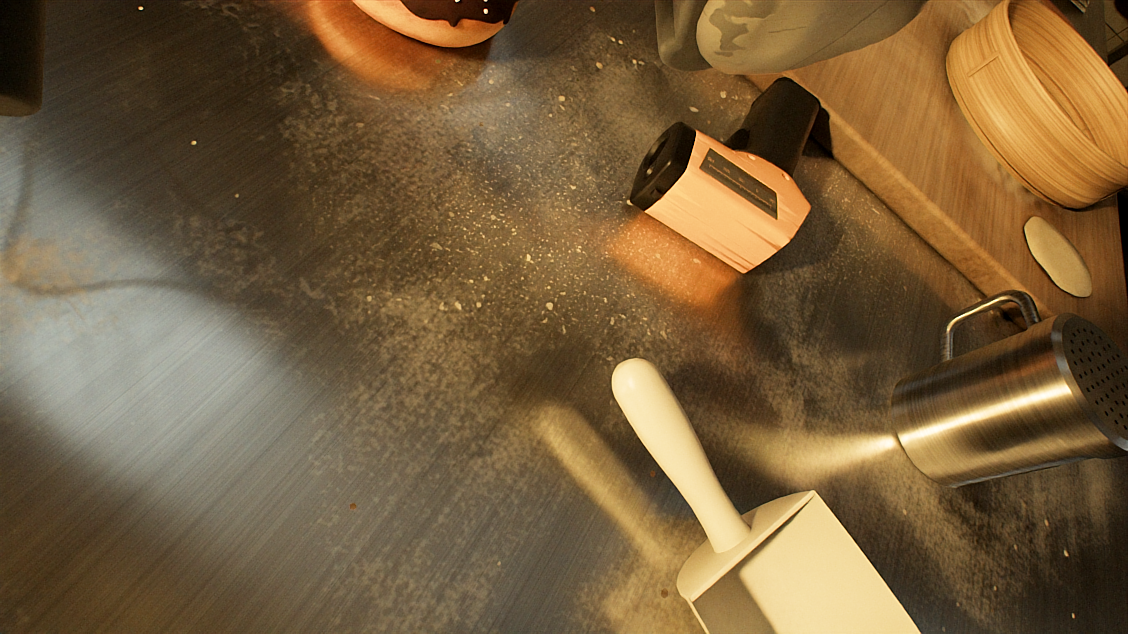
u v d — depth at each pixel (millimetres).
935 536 373
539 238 326
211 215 255
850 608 285
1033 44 656
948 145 536
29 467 197
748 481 325
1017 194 560
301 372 247
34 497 195
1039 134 537
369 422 251
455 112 336
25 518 192
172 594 201
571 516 274
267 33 303
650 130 404
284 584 216
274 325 249
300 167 282
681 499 303
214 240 252
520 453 275
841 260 442
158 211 246
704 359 346
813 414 367
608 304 331
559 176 352
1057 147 535
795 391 368
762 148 384
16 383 204
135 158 251
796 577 292
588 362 310
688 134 347
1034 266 517
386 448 250
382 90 320
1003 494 419
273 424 234
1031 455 342
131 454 211
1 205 223
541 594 254
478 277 301
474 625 238
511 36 381
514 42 380
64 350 214
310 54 309
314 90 302
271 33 304
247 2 304
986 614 365
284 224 268
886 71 540
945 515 384
